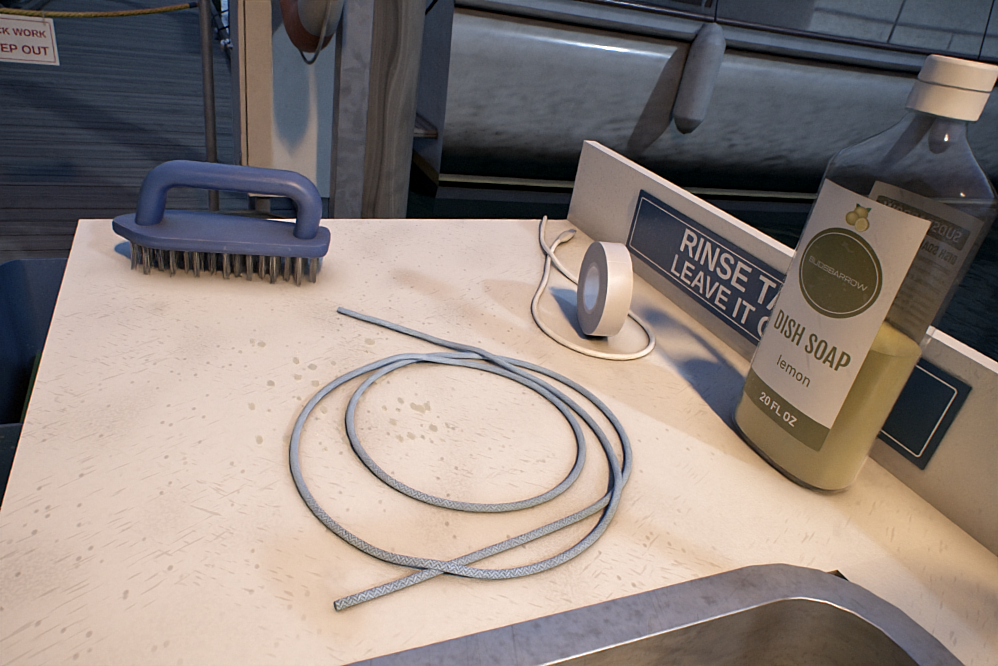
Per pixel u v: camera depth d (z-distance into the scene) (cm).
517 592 30.9
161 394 39.6
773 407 41.2
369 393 42.7
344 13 148.7
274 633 27.3
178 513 32.0
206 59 204.2
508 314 55.0
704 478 40.0
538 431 41.8
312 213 52.2
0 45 185.6
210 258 56.2
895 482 42.4
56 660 25.1
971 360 38.2
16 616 26.3
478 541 33.2
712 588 32.5
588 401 45.5
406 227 68.6
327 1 127.8
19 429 81.5
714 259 56.2
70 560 28.9
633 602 31.1
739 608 31.7
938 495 40.4
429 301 55.0
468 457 38.7
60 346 42.4
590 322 52.4
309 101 189.0
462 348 48.2
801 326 38.9
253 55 178.1
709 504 38.1
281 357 44.8
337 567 30.6
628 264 49.9
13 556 28.7
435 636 28.3
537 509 35.8
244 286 52.8
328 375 43.8
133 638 26.3
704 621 30.8
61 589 27.6
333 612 28.6
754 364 43.0
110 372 40.8
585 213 74.2
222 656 26.1
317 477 35.5
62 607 27.0
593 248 52.8
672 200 60.8
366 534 32.6
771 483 40.5
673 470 40.3
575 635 29.1
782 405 40.6
